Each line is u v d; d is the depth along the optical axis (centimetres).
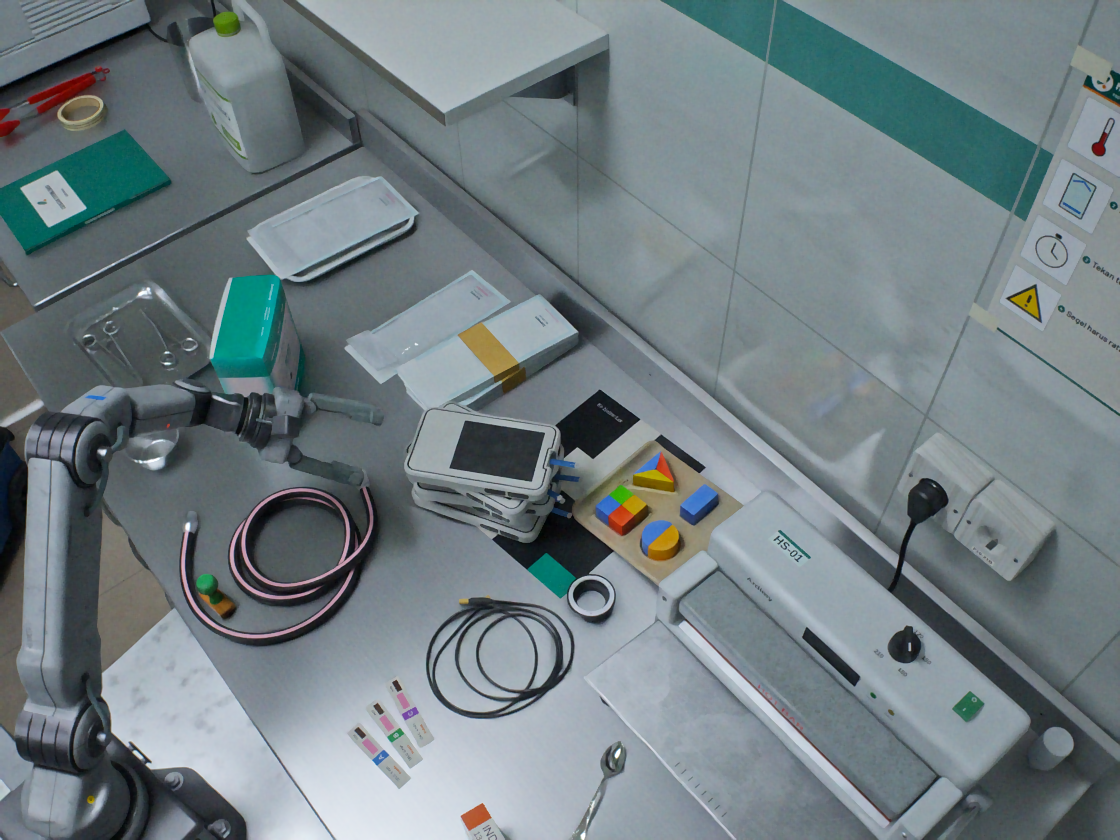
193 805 128.1
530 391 158.5
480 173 169.1
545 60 118.9
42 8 207.2
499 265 175.2
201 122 205.2
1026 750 122.5
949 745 104.5
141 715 140.2
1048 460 102.4
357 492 148.0
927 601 127.8
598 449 151.6
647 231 139.1
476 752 124.6
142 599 236.6
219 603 135.8
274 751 125.1
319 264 176.1
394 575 139.7
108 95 212.2
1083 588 107.8
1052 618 114.5
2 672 225.6
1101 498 99.1
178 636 147.5
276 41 210.1
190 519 143.4
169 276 175.7
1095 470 97.9
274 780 134.6
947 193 94.8
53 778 101.9
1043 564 111.1
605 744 124.9
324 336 166.3
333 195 185.4
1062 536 106.4
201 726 139.2
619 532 141.0
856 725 110.3
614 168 137.2
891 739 109.2
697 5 107.6
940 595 127.0
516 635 134.0
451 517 144.2
